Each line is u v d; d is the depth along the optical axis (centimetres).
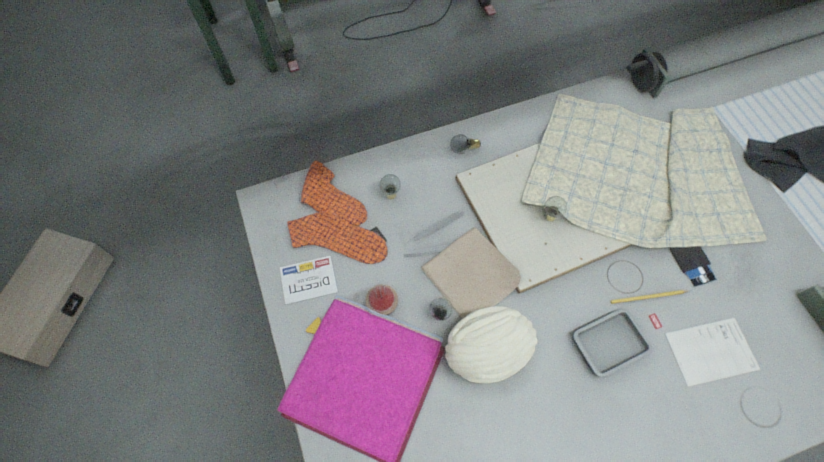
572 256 109.6
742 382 99.8
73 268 191.5
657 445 95.3
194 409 182.5
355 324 105.2
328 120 235.4
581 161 119.2
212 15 258.6
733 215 114.6
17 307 185.4
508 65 247.3
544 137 122.3
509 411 98.3
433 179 120.6
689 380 100.0
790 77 131.5
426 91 241.5
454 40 254.9
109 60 253.6
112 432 179.7
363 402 98.9
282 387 185.1
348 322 105.2
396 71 247.1
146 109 240.2
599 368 101.0
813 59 133.9
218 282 202.8
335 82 244.9
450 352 94.9
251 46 255.8
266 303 108.4
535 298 107.8
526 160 120.0
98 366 189.6
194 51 255.1
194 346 192.1
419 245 113.5
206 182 222.5
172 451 176.7
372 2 267.2
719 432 96.0
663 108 128.1
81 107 241.4
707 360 101.6
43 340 183.9
